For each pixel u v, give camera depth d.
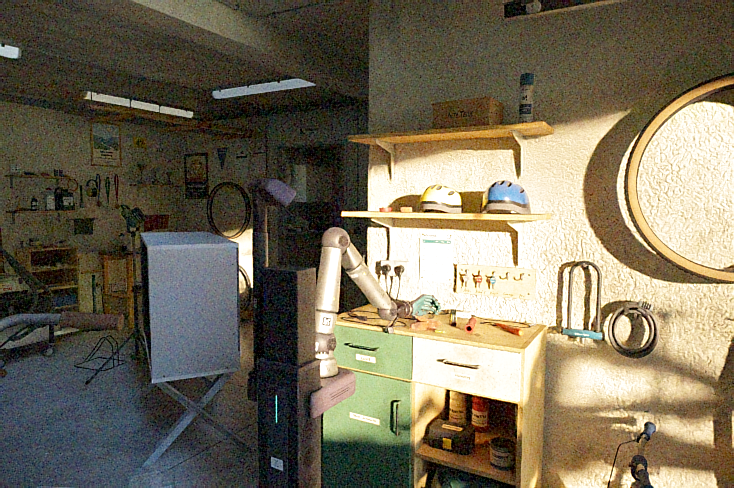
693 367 1.813
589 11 1.909
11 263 4.406
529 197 2.067
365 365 2.030
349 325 2.077
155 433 3.013
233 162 5.983
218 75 4.151
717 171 1.740
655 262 1.853
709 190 1.755
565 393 2.047
